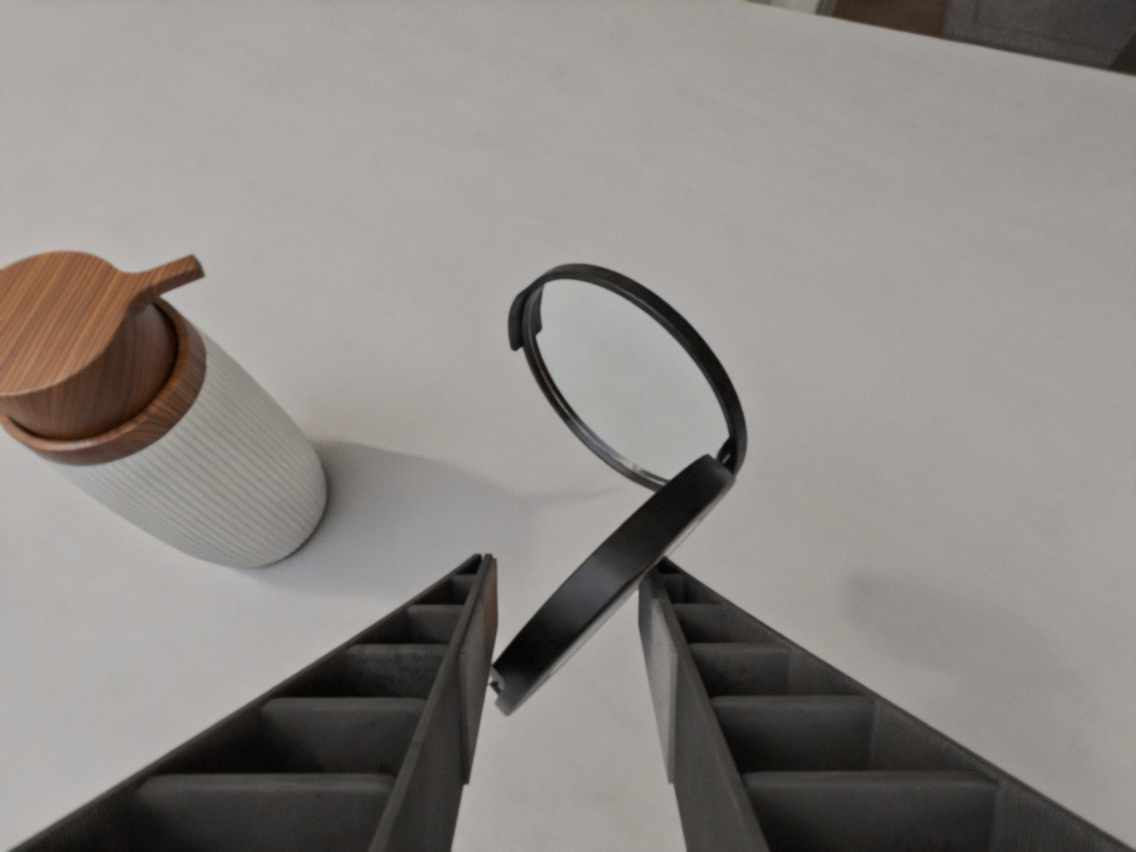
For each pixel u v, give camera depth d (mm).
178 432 251
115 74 537
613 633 341
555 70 526
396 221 463
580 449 385
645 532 126
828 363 406
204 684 335
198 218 469
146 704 331
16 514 377
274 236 460
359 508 373
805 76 516
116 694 334
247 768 87
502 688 144
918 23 1799
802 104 503
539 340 197
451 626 121
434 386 406
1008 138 483
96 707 331
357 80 527
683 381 162
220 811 73
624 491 374
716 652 105
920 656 332
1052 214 451
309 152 494
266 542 331
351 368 413
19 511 377
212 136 504
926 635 336
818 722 89
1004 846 73
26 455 392
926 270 434
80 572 361
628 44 538
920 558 353
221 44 550
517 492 375
